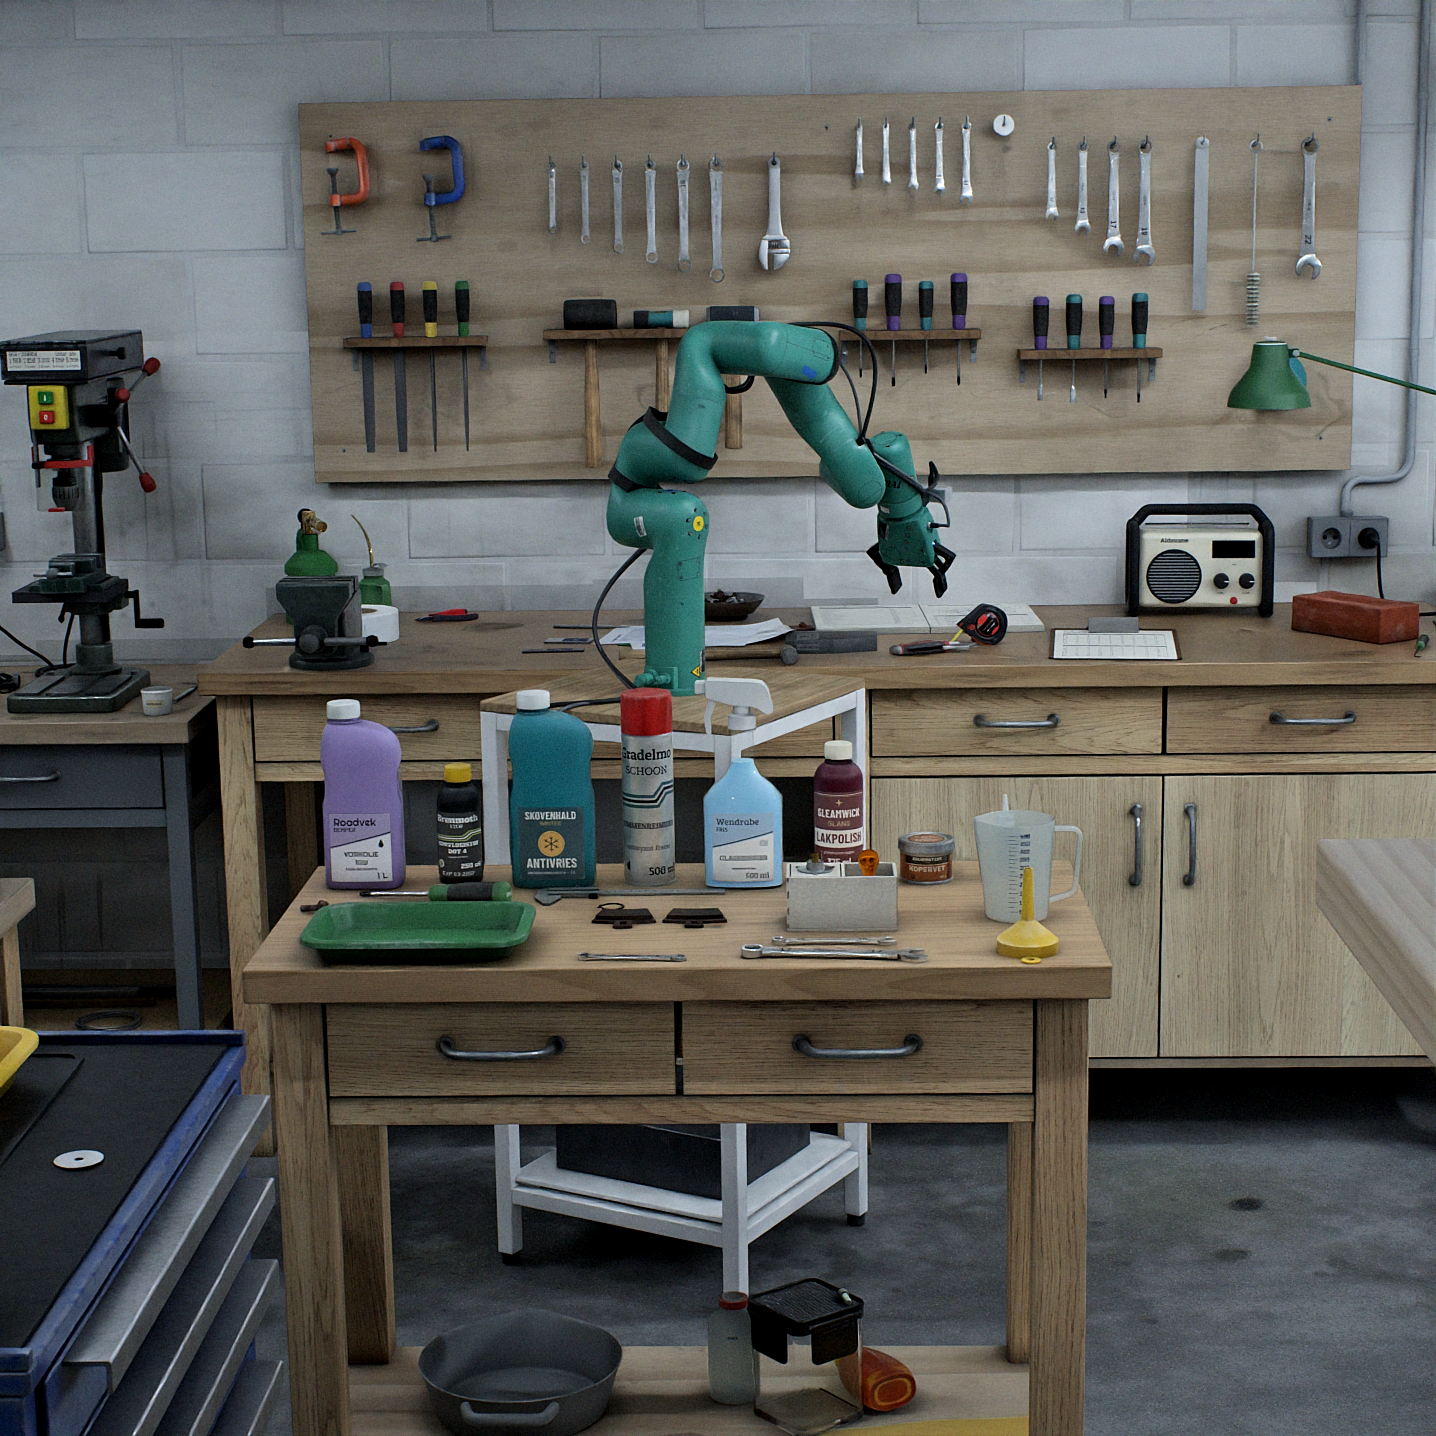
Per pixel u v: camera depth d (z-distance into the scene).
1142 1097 5.003
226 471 5.156
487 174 4.990
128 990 5.094
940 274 5.001
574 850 3.291
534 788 3.279
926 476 5.117
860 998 2.954
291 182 5.045
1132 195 4.962
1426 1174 4.589
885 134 4.924
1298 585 5.136
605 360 5.051
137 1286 1.894
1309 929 4.617
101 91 5.022
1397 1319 4.000
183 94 5.019
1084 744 4.565
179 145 5.038
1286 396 4.702
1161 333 5.010
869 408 4.277
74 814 4.733
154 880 5.322
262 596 5.203
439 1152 4.771
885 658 4.576
